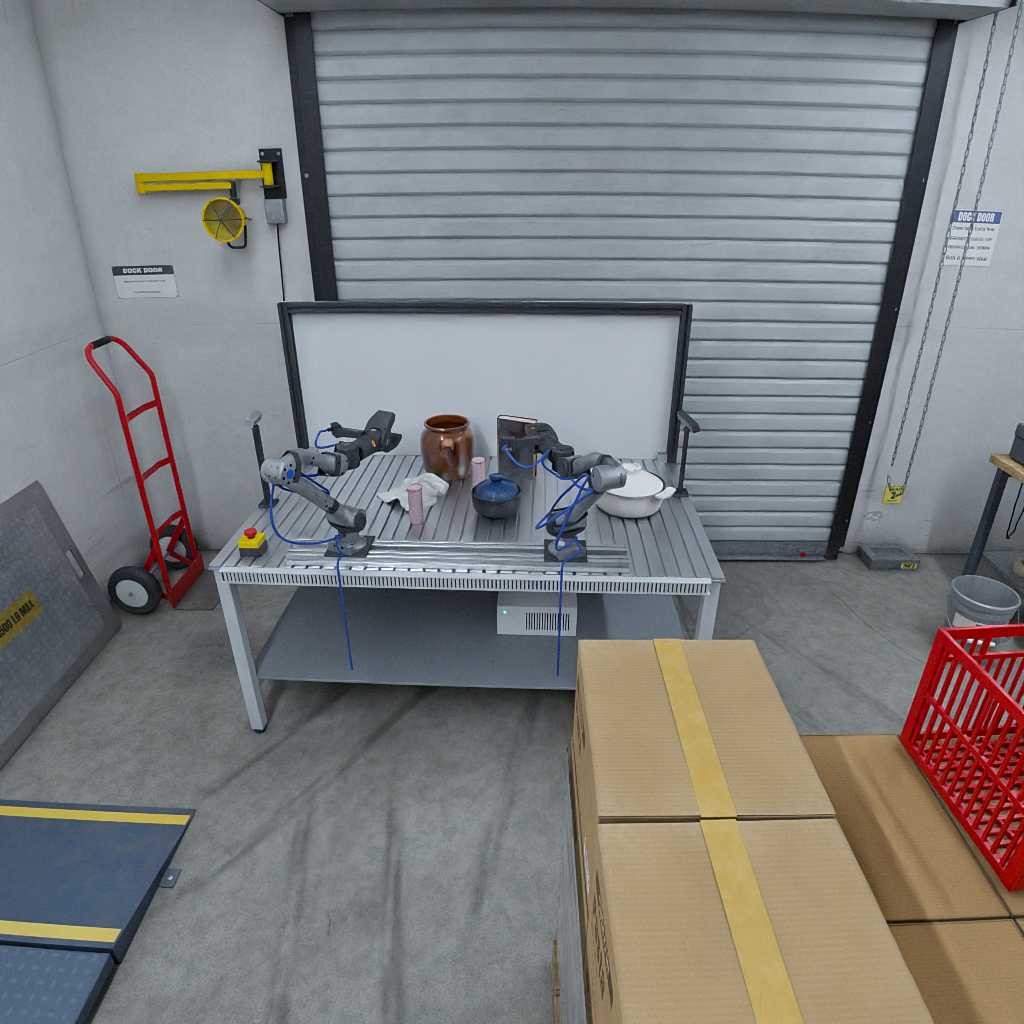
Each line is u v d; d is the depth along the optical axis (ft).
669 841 2.793
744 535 11.629
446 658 8.208
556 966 5.286
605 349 8.911
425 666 8.075
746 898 2.553
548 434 6.984
